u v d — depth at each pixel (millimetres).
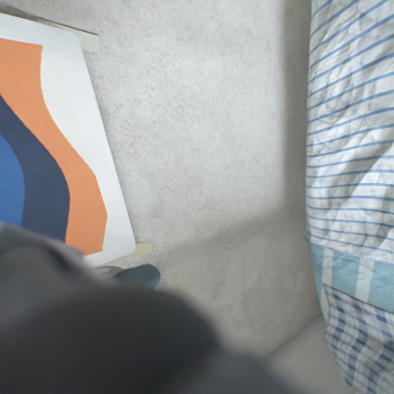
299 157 374
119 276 79
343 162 247
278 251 406
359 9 193
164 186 246
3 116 158
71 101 176
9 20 147
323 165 266
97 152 194
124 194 223
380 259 244
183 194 262
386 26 181
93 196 201
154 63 210
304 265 476
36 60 159
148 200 239
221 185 292
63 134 179
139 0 191
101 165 198
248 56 268
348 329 316
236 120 281
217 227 306
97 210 205
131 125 211
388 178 214
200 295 319
